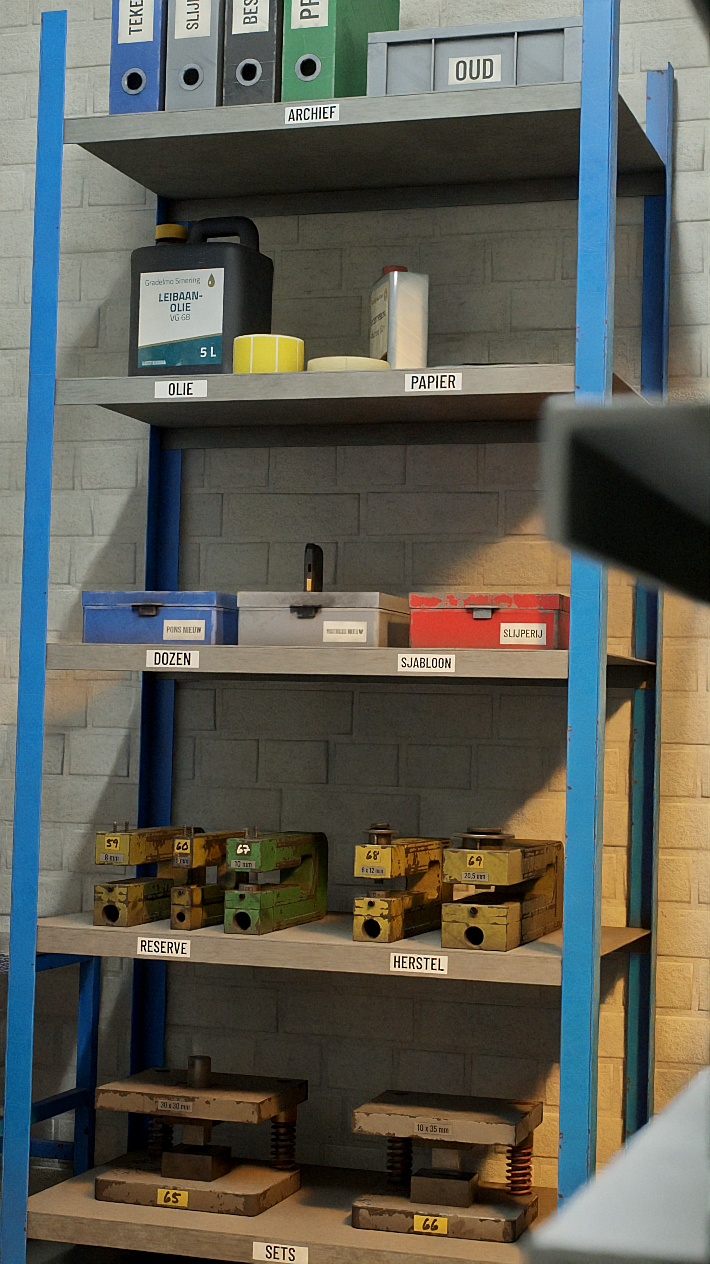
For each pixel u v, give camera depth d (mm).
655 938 2974
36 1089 3293
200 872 3057
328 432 3179
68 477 3333
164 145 2968
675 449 353
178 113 2802
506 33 2773
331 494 3193
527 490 3097
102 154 3023
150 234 3309
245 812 3207
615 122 2635
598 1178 369
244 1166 2959
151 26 2876
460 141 2908
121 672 3285
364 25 2908
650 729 3004
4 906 3327
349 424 3169
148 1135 3010
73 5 3376
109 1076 3256
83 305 3344
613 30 2618
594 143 2617
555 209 3103
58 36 2861
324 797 3169
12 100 3400
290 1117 2944
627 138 2872
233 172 3103
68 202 3358
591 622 2585
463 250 3146
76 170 3356
